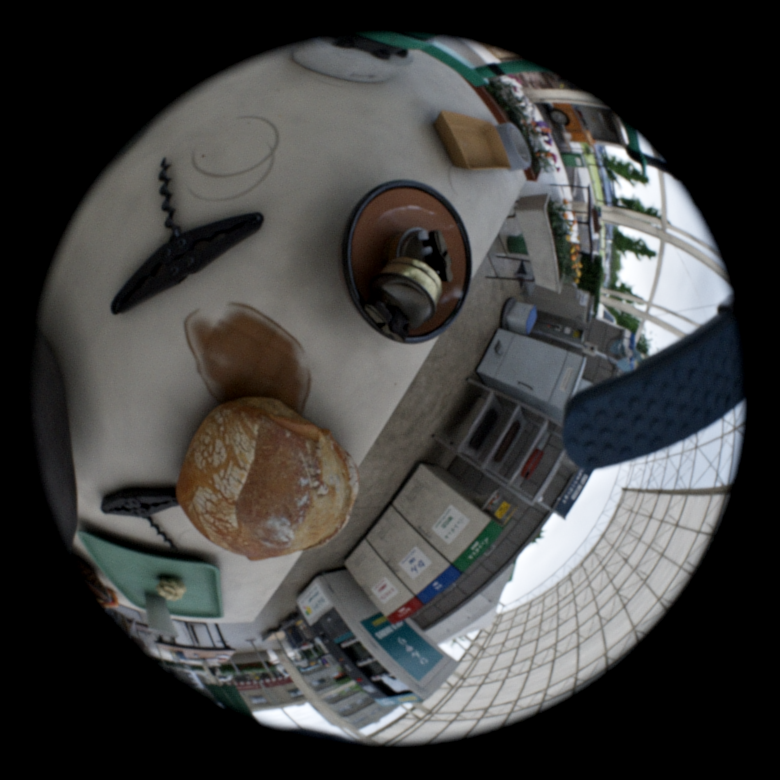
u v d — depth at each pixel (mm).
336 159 124
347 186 145
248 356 163
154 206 54
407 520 1640
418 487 1680
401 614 1208
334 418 246
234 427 129
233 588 236
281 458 137
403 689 577
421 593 1234
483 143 186
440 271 160
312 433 169
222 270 122
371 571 1576
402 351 270
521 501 1679
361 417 271
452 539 1328
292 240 145
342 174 136
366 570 1609
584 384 1418
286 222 135
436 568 1283
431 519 1497
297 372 198
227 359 152
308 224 146
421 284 135
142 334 94
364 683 667
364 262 164
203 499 109
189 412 142
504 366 1631
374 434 298
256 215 106
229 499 115
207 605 196
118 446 92
